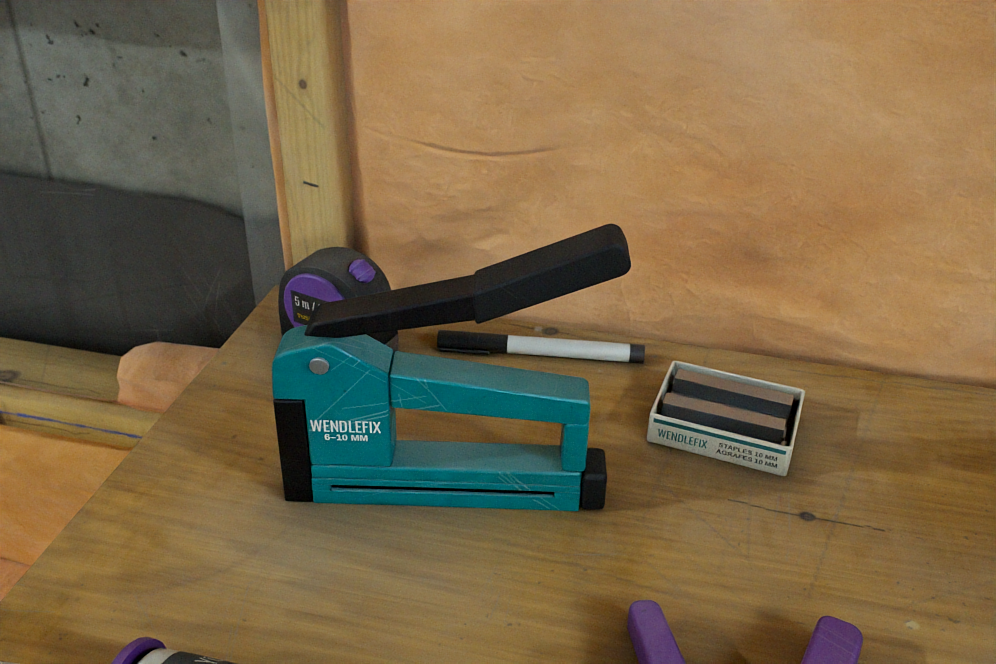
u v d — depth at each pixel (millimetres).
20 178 924
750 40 600
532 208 687
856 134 610
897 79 594
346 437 518
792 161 625
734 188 648
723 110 626
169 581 496
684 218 674
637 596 493
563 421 510
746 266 678
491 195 687
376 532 526
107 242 944
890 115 604
